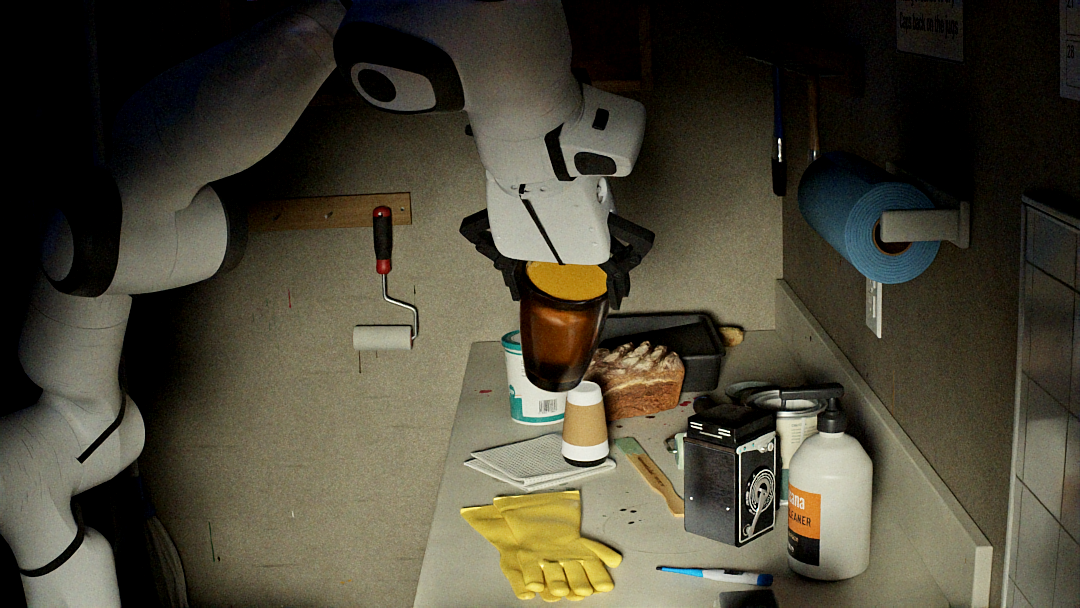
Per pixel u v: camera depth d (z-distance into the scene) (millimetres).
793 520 1459
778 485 1602
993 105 1230
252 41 1110
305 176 2503
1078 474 1020
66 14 2443
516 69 932
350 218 2500
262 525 2651
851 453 1429
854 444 1439
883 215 1324
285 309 2557
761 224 2510
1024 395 1151
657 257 2526
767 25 2432
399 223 2501
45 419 1369
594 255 1100
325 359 2577
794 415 1645
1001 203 1223
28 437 1335
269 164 2499
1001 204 1224
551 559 1510
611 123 1005
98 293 1185
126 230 1173
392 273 2539
